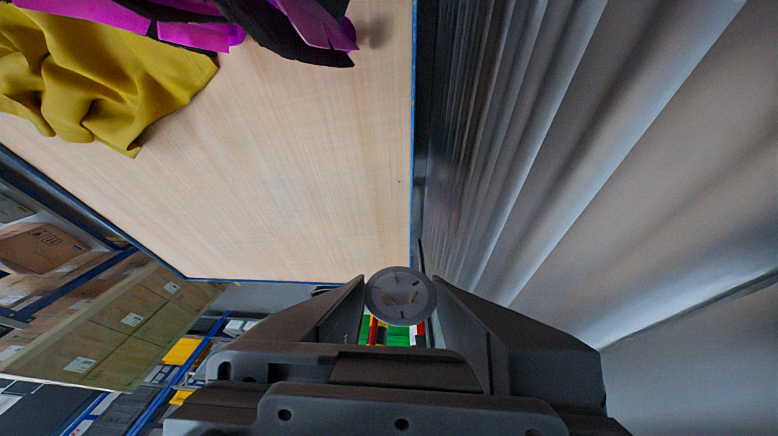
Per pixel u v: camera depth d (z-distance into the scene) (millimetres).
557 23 159
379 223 308
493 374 58
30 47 162
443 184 623
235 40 160
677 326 92
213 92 202
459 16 425
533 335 57
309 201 290
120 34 168
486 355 59
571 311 150
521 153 210
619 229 116
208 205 315
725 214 78
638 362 107
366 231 323
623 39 112
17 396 4537
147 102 193
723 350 79
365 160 238
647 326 108
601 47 125
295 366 51
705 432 85
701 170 85
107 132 213
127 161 270
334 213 302
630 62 109
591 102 132
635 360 109
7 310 1036
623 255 114
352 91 190
